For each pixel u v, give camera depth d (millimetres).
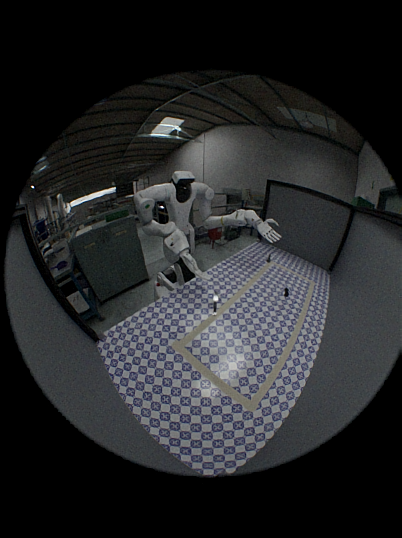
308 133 2604
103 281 1390
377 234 242
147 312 618
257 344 503
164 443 174
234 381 384
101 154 4923
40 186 2962
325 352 359
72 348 225
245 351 481
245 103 2128
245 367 426
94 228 1106
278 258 1069
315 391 235
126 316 1409
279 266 971
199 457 140
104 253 1275
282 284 807
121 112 2025
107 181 12167
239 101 2069
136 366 400
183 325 576
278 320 595
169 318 601
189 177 659
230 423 255
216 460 129
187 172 662
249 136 4502
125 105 1656
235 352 479
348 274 491
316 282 825
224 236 3014
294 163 3998
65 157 2661
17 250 86
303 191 821
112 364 382
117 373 358
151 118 3355
